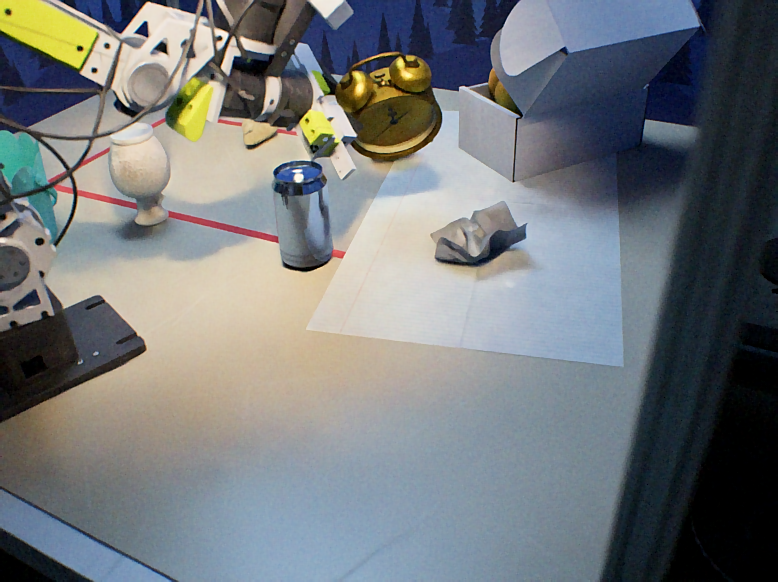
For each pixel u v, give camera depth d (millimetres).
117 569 569
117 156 942
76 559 578
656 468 279
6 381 717
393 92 849
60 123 1346
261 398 720
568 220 975
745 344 1669
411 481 628
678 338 245
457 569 556
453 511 601
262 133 1208
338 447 664
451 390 719
